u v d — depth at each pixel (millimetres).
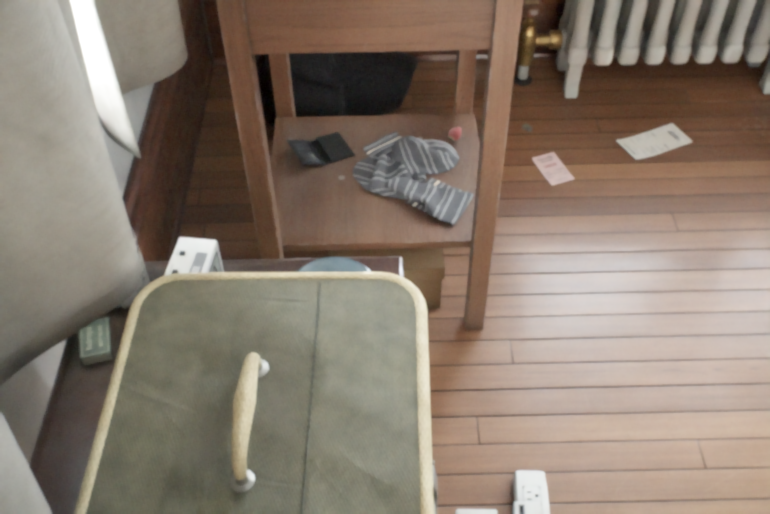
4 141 687
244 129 1289
